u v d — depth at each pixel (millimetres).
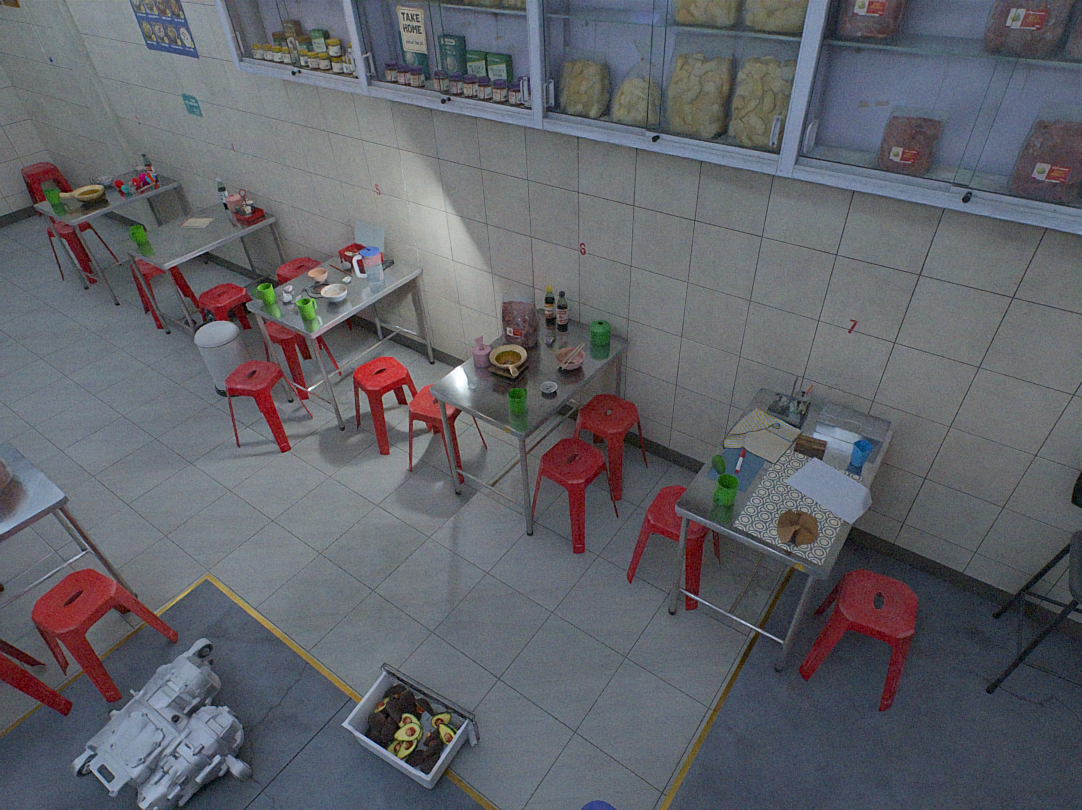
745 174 2630
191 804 2548
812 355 2903
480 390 3199
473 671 2912
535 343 3481
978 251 2295
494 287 3897
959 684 2778
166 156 5383
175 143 5179
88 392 4577
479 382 3247
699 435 3579
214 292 4648
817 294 2732
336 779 2595
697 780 2538
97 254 6201
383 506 3667
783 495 2614
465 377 3283
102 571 3408
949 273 2389
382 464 3919
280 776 2612
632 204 3018
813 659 2754
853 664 2864
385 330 4880
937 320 2506
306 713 2800
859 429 2785
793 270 2736
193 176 5303
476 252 3820
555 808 2486
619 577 3251
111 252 5905
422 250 4105
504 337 3470
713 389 3342
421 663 2951
